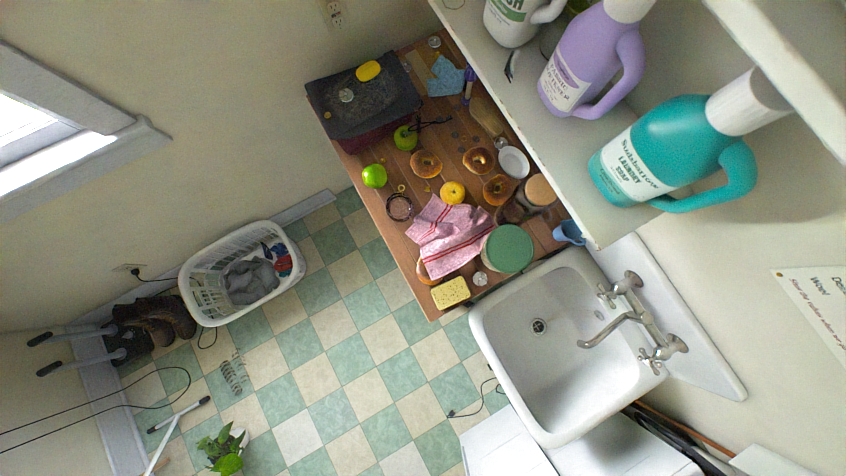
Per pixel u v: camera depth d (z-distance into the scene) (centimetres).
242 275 174.8
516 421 148.2
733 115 33.2
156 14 63.9
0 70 57.9
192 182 114.8
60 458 135.1
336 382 171.3
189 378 170.8
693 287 68.8
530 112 59.7
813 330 50.4
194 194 121.6
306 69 95.6
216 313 162.3
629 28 41.5
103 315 171.7
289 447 165.2
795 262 47.7
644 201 52.5
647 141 42.0
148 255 143.8
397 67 95.1
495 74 61.2
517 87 60.7
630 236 75.8
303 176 151.9
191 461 163.8
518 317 120.2
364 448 165.3
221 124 97.7
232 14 71.2
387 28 97.6
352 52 98.9
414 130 92.2
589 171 56.5
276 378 171.6
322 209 189.6
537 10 53.7
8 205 83.1
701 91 47.5
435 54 103.3
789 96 22.4
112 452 152.3
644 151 43.2
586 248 97.1
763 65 22.8
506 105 59.9
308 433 166.5
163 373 171.8
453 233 92.4
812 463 63.7
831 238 42.2
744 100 31.7
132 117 79.2
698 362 76.0
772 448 71.7
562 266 96.4
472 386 171.2
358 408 168.9
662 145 40.5
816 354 51.9
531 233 94.4
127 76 71.5
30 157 78.7
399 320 177.6
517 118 59.4
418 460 164.3
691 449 86.0
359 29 92.6
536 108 59.8
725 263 58.6
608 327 84.6
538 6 53.4
